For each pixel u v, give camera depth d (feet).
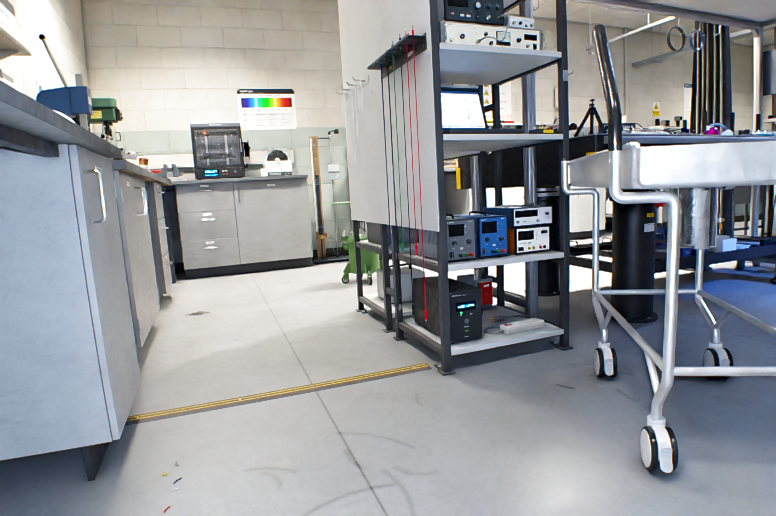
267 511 3.545
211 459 4.308
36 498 3.749
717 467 3.702
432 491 3.696
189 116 15.508
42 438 3.831
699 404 4.783
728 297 8.864
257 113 16.238
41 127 2.840
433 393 5.505
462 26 5.794
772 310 7.833
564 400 5.115
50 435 3.851
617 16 19.630
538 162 7.556
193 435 4.772
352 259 12.250
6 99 2.123
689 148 3.065
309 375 6.259
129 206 6.887
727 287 9.651
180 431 4.865
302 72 16.590
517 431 4.533
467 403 5.197
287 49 16.316
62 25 11.854
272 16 16.006
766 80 11.300
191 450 4.479
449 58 5.942
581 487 3.613
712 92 13.182
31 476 4.074
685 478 3.605
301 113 16.755
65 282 3.765
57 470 4.171
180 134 15.481
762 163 2.984
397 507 3.527
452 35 5.763
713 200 4.312
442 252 5.836
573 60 20.448
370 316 9.056
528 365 6.177
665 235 10.926
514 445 4.289
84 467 4.217
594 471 3.805
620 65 21.381
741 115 24.673
